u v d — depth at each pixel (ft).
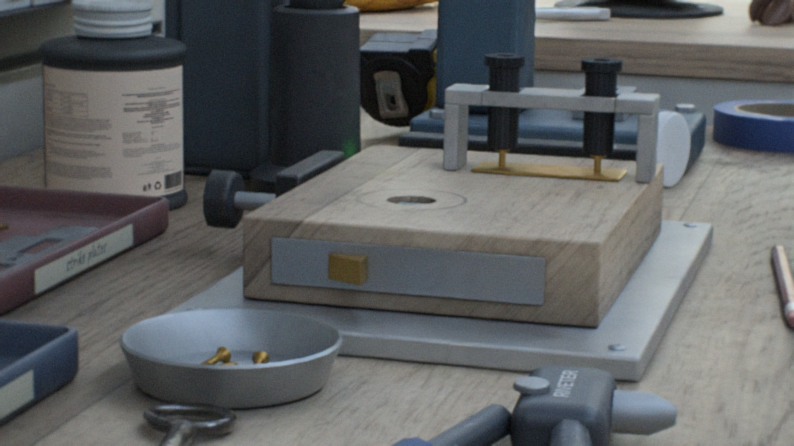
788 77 5.154
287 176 3.158
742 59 5.178
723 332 2.903
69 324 2.882
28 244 3.336
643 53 5.247
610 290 2.857
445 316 2.820
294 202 2.985
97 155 3.667
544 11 5.693
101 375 2.616
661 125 4.034
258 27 4.105
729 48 5.181
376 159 3.394
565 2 6.128
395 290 2.825
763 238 3.597
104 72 3.634
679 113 4.536
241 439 2.350
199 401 2.459
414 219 2.869
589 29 5.513
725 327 2.933
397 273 2.819
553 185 3.171
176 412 2.405
